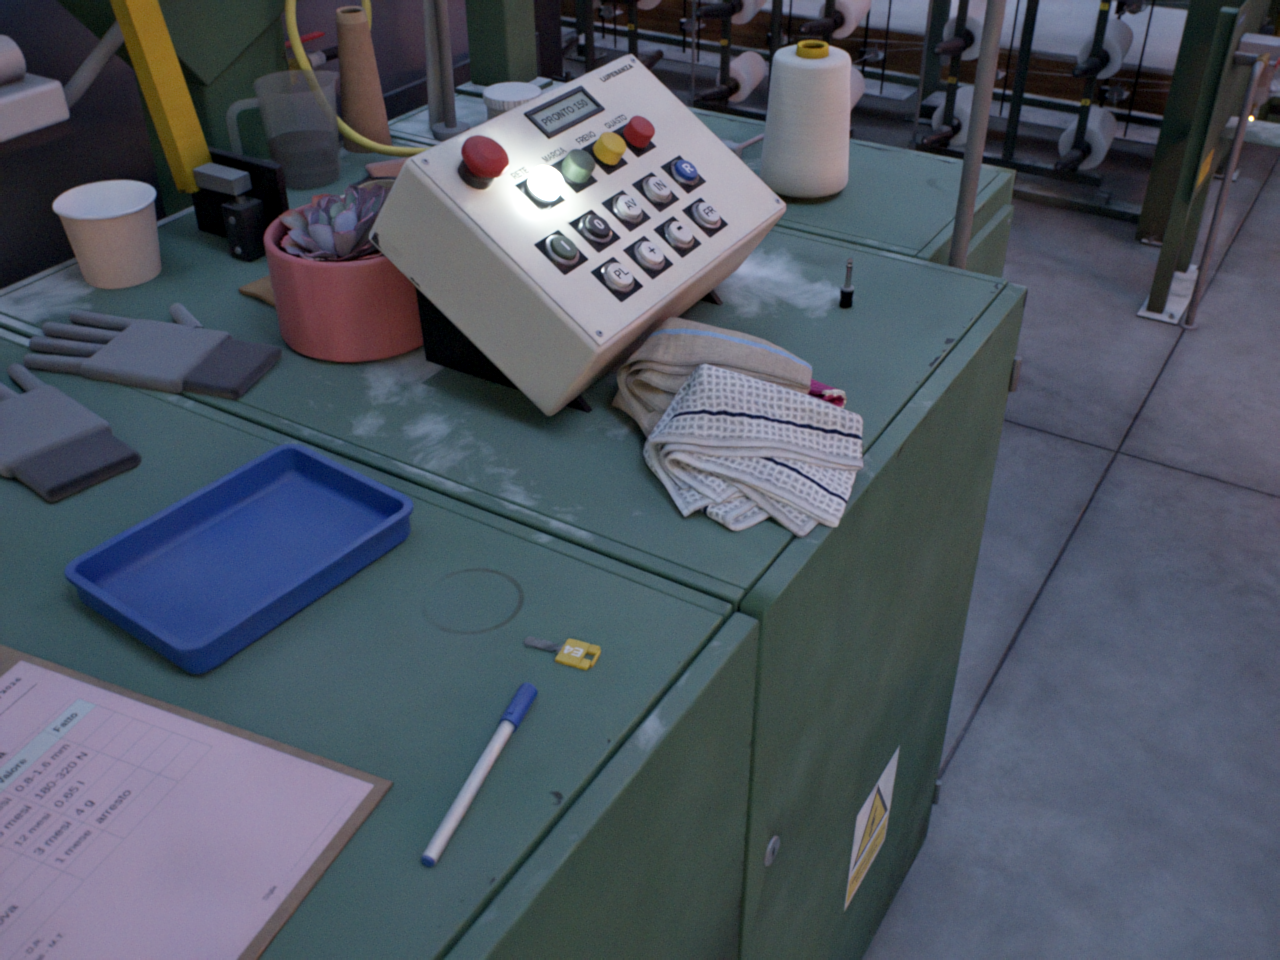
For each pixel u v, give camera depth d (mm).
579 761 776
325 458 997
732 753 924
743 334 1104
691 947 978
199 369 1150
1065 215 3786
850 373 1166
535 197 1056
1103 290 3373
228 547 946
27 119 1250
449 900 694
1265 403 2897
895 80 4461
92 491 1013
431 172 1016
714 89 4194
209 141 1521
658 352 1087
